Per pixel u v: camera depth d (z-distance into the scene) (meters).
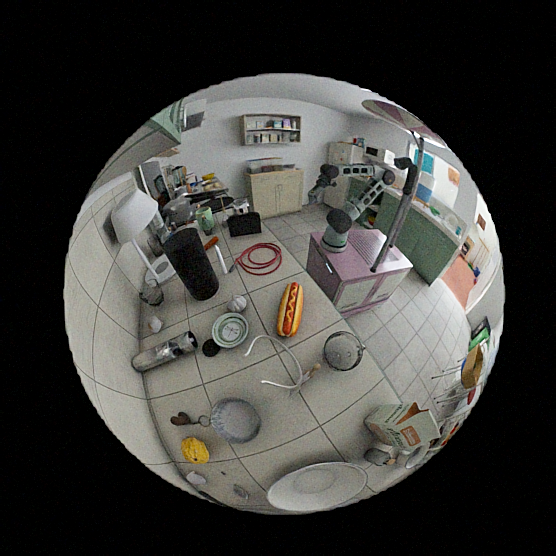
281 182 2.060
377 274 0.912
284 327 0.345
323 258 1.039
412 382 0.964
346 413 0.263
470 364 0.451
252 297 0.452
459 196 0.764
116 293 0.286
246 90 0.519
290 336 0.352
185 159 1.333
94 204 0.114
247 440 0.206
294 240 2.133
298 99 0.985
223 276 0.503
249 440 0.203
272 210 2.406
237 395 0.292
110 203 0.222
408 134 0.817
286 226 2.375
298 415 0.268
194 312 0.419
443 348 1.097
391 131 1.060
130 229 0.283
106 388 0.112
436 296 1.550
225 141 1.406
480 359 0.402
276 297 0.452
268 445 0.223
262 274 0.500
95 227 0.162
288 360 0.345
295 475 0.161
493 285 0.559
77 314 0.088
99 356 0.138
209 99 0.506
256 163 1.693
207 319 0.406
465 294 1.570
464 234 1.007
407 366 1.069
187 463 0.151
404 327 1.316
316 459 0.197
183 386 0.290
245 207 0.687
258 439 0.231
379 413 0.221
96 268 0.191
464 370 0.501
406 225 1.646
